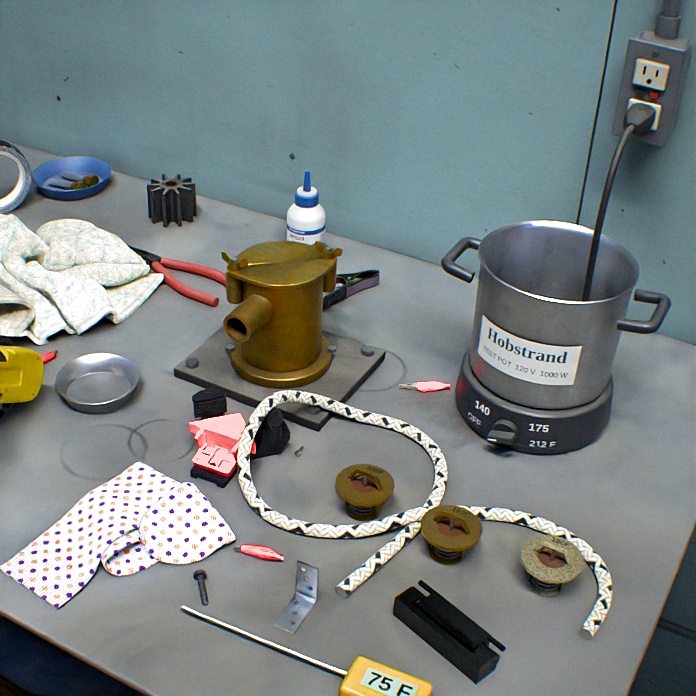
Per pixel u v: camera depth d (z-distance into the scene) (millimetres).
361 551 914
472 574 893
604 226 1169
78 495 965
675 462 1015
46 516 941
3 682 1569
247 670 808
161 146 1456
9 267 1183
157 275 1262
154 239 1358
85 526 922
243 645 828
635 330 930
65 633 833
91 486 975
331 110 1279
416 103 1212
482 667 790
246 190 1418
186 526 919
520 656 821
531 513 955
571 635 839
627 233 1159
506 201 1220
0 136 1620
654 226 1136
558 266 1055
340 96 1261
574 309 921
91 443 1025
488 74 1145
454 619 825
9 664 1677
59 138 1553
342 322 1206
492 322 975
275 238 1364
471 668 795
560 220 1195
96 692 1638
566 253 1044
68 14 1414
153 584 878
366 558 907
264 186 1398
